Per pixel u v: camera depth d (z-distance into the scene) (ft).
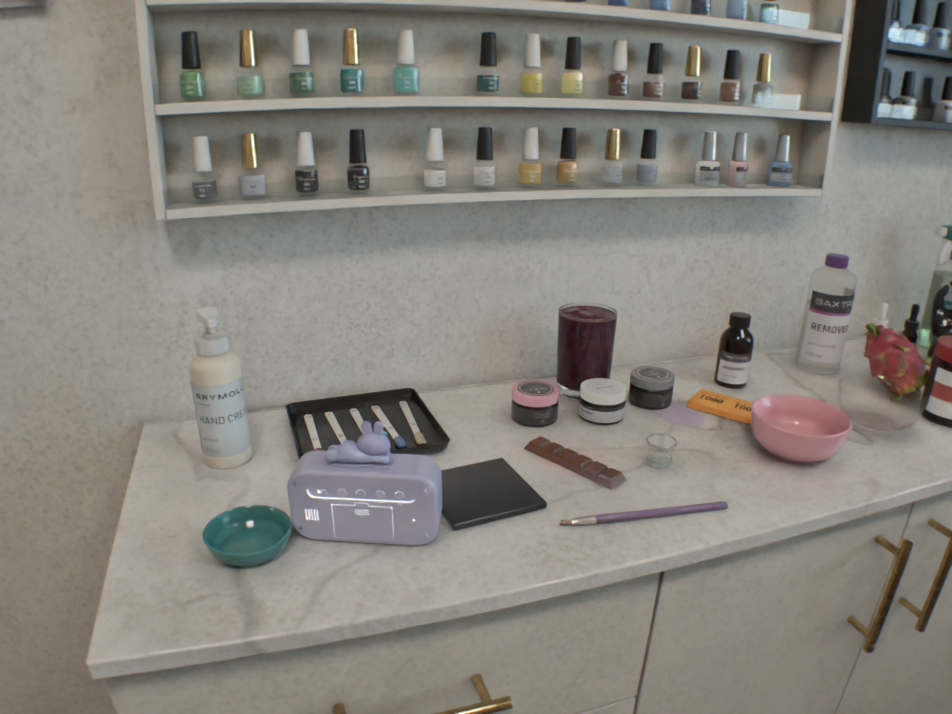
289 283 2.741
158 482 2.293
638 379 2.870
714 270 3.354
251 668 1.727
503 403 2.947
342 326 2.877
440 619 1.770
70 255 2.433
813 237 3.478
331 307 2.832
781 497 2.227
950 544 2.373
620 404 2.734
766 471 2.392
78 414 2.657
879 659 2.770
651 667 2.237
